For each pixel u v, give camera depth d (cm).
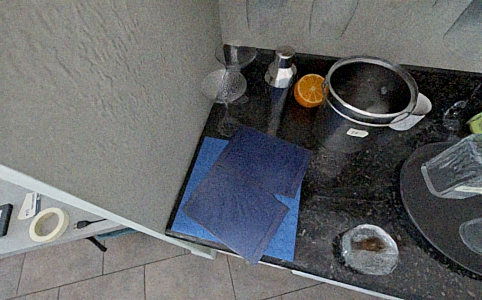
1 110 17.8
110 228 72.2
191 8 46.3
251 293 122.7
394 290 45.3
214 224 52.8
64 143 23.8
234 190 56.7
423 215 51.6
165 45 39.4
